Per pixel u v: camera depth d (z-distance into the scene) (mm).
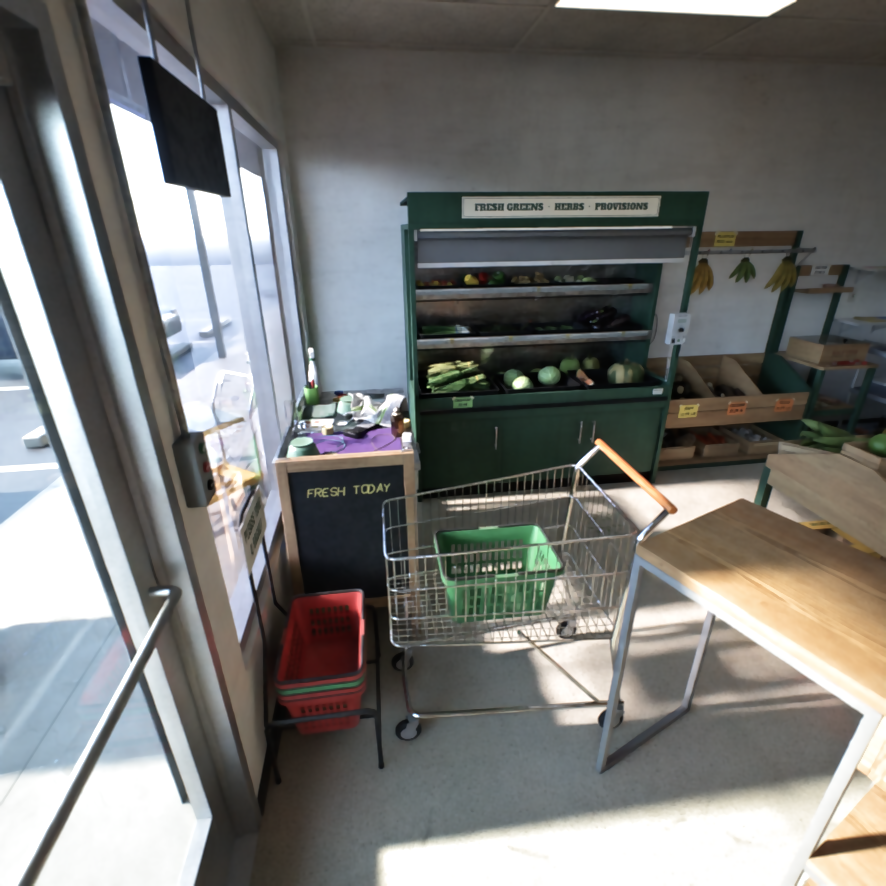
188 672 1262
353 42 2862
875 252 3951
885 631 1051
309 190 3218
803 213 3741
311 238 3334
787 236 3771
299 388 3403
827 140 3551
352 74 3003
